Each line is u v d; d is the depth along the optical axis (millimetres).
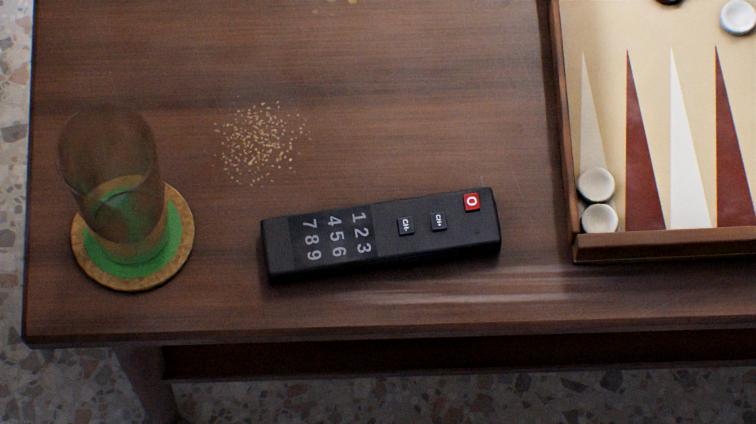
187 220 1440
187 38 1498
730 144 1460
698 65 1483
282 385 1836
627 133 1463
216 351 1681
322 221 1423
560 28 1464
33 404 1828
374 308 1421
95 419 1824
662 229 1436
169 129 1471
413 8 1508
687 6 1501
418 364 1677
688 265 1434
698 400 1833
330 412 1827
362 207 1427
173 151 1464
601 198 1437
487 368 1677
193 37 1498
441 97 1481
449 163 1462
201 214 1447
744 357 1681
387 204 1429
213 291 1425
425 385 1837
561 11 1499
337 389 1835
